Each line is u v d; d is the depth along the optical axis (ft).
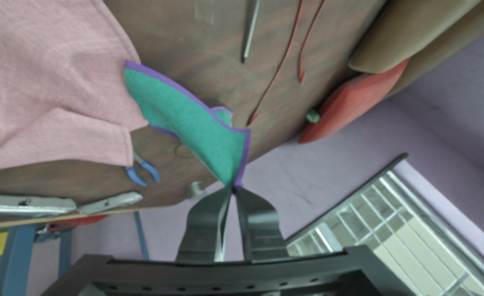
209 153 0.428
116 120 0.442
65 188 0.616
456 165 1.877
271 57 0.620
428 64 1.280
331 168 2.191
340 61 0.960
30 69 0.231
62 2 0.211
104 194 0.860
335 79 1.205
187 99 0.420
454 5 0.523
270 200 2.144
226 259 1.885
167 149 0.836
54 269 2.114
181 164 1.115
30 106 0.294
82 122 0.356
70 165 0.526
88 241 2.249
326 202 2.000
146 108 0.495
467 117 1.711
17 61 0.215
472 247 1.666
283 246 0.177
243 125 1.101
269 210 0.223
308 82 1.007
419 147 2.086
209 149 0.430
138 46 0.338
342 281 0.185
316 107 1.653
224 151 0.494
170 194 1.635
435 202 1.879
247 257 0.213
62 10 0.218
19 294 0.739
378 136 2.280
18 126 0.293
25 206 0.495
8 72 0.225
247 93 0.777
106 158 0.522
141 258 2.025
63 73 0.247
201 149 0.422
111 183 0.802
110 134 0.439
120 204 0.932
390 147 2.168
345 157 2.226
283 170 2.304
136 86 0.357
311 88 1.123
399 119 2.348
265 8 0.413
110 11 0.257
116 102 0.427
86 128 0.376
